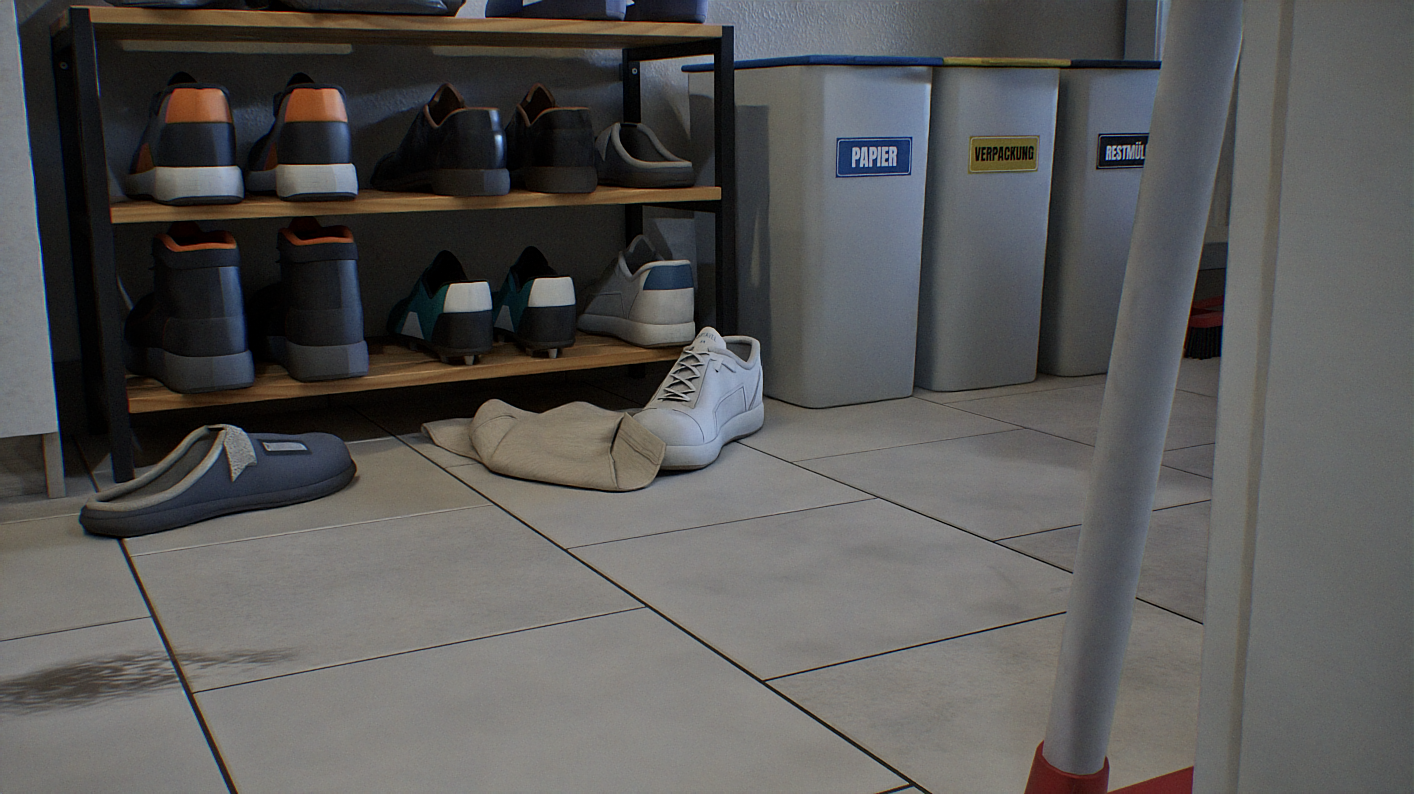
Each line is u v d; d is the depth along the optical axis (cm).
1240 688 25.8
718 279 180.0
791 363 184.4
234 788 80.2
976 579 114.9
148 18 141.9
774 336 187.2
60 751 84.7
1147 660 97.4
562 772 81.4
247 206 149.6
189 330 147.0
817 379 181.9
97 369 170.3
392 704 91.2
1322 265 22.7
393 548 124.7
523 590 113.2
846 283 180.9
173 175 144.7
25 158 134.2
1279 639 24.2
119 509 127.8
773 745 84.7
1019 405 184.4
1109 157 198.2
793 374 184.3
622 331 180.9
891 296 184.9
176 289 147.2
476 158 158.2
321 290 152.9
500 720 88.6
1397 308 21.6
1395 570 22.1
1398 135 21.3
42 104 165.3
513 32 160.4
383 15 153.1
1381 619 22.4
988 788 79.0
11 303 135.8
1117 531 47.9
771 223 184.1
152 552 124.4
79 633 104.5
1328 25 22.1
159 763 83.0
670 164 172.7
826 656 98.7
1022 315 196.2
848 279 180.9
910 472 149.9
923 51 224.2
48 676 96.1
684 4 169.2
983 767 81.6
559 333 167.6
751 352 168.1
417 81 186.1
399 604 110.1
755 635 102.8
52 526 132.5
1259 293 24.6
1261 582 24.4
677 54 183.9
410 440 167.2
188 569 119.3
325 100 149.6
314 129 149.3
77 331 171.4
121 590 114.0
